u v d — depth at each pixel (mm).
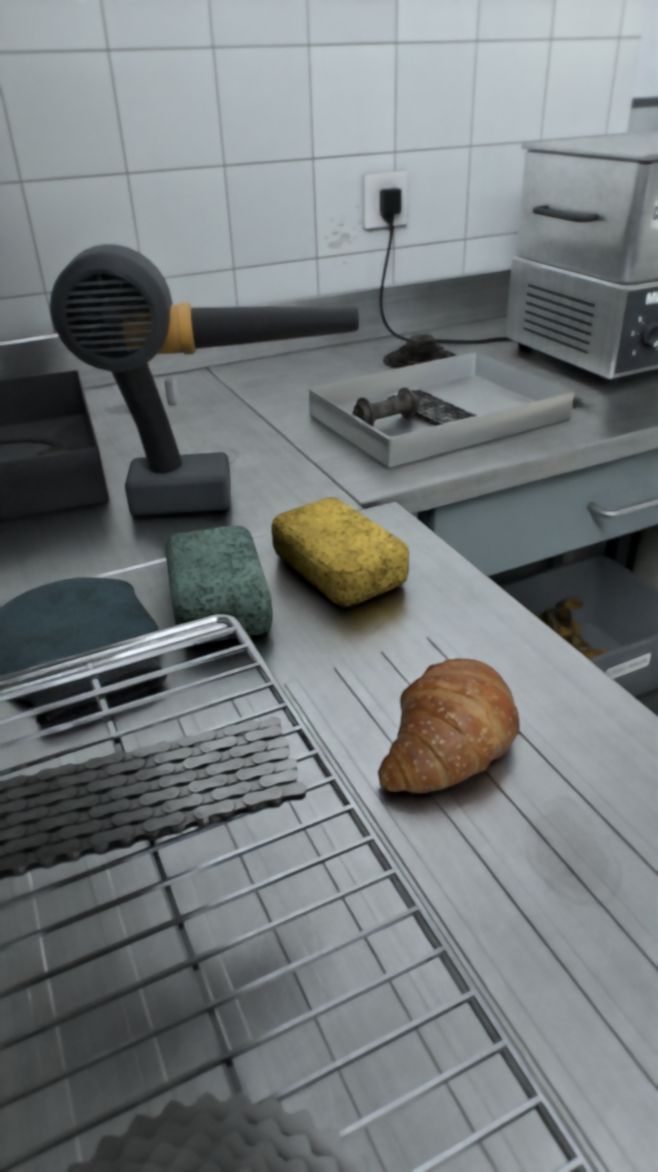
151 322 778
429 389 1204
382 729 593
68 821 394
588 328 1196
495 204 1436
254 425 1114
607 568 1745
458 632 694
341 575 702
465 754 530
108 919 466
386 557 720
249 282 1309
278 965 441
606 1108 376
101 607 711
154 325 780
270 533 856
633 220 1072
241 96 1169
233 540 742
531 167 1216
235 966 441
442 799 535
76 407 1150
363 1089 384
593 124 1443
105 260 747
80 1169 274
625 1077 387
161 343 796
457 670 571
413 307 1454
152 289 765
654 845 500
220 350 1334
